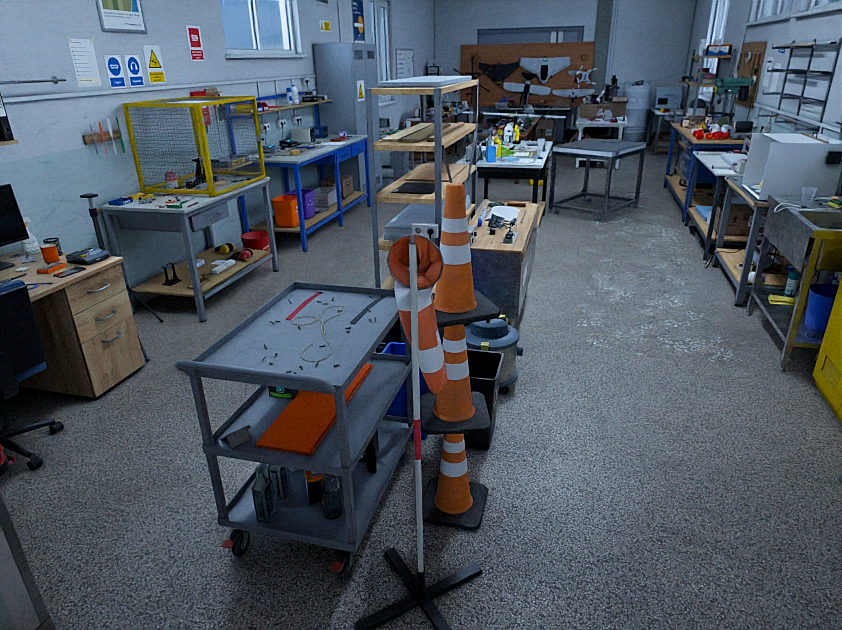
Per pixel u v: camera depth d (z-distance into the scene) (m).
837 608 2.004
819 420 3.021
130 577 2.183
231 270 4.763
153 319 4.378
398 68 10.326
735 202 5.893
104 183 4.173
